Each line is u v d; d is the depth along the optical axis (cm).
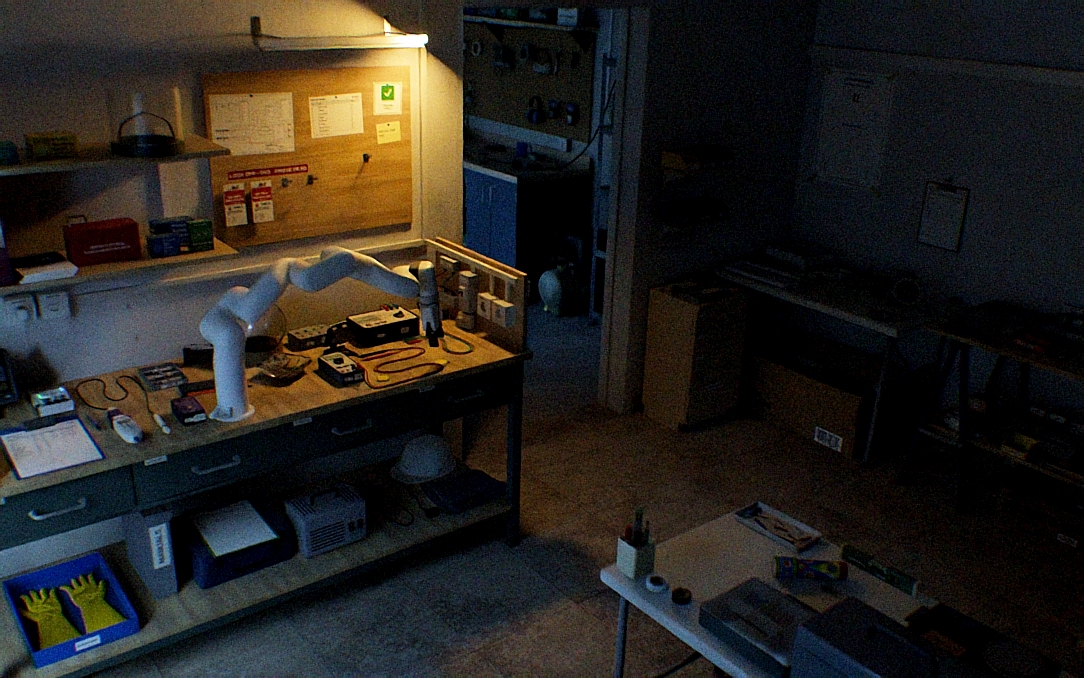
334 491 358.9
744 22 477.7
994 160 449.7
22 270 287.3
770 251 526.0
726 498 435.1
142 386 323.1
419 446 403.7
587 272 652.1
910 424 500.2
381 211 384.2
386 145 376.6
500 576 374.8
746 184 515.8
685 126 474.7
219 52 328.5
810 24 508.0
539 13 662.3
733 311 484.8
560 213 669.7
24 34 292.1
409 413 341.6
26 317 309.9
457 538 398.5
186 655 327.4
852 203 514.6
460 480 396.8
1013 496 419.5
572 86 670.7
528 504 425.1
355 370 330.2
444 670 324.4
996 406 448.7
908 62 469.2
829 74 509.8
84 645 297.2
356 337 351.1
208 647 331.5
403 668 324.7
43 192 308.5
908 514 427.0
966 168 461.1
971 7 444.0
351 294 388.7
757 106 502.3
